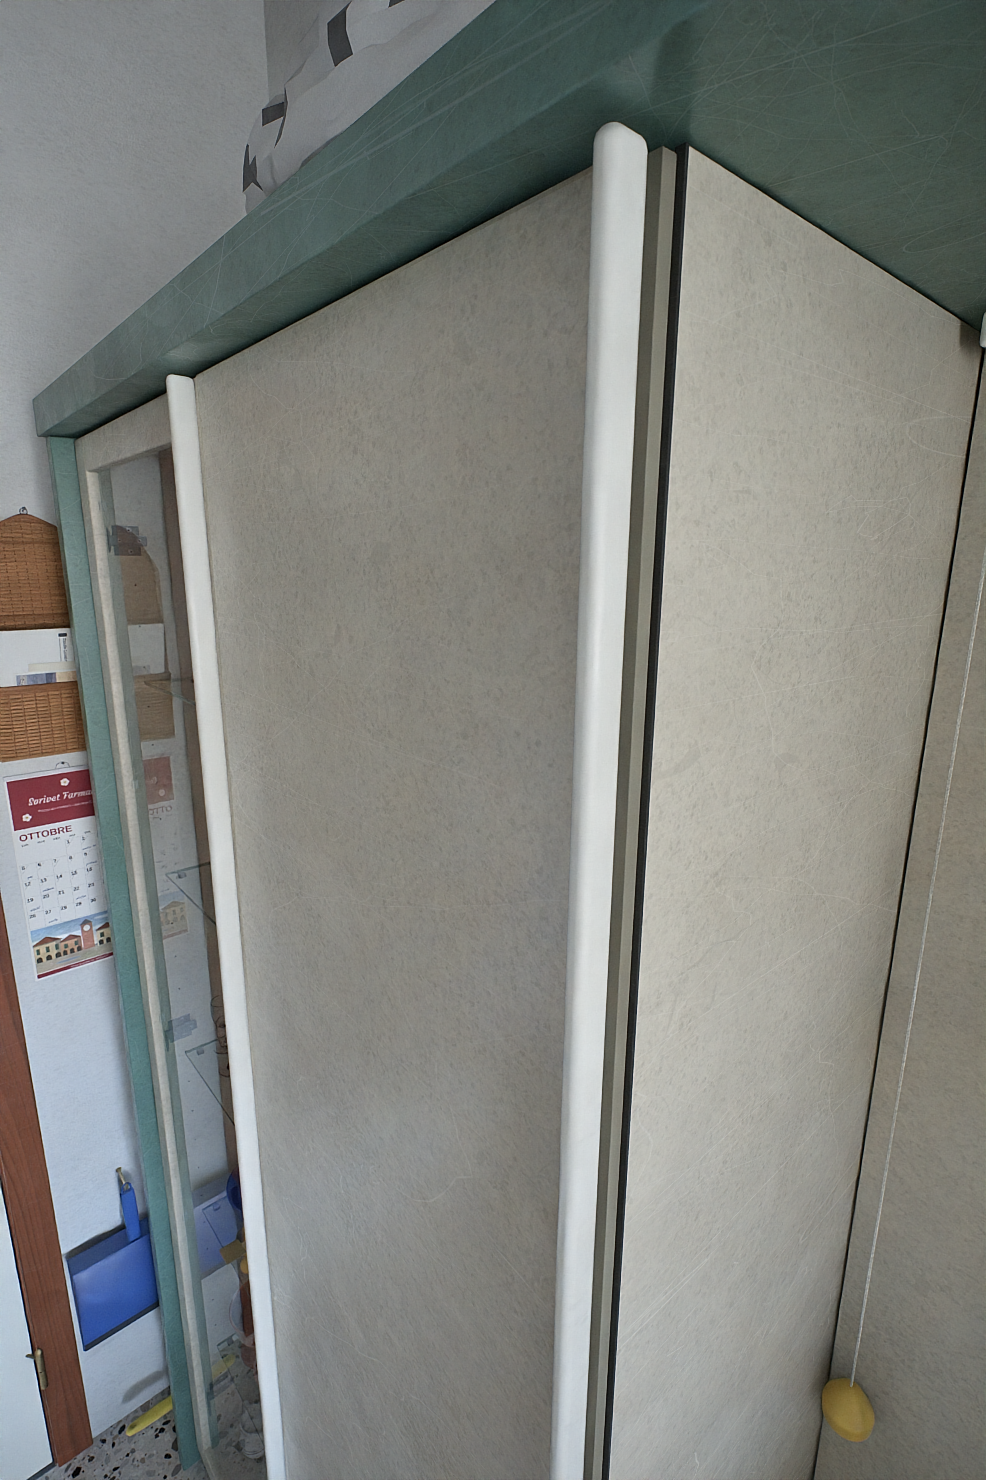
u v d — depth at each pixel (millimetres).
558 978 419
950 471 561
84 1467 1514
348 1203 704
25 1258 1388
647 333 321
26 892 1283
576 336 340
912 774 630
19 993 1309
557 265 342
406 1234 619
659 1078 436
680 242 314
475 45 308
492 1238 516
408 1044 566
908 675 581
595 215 294
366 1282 700
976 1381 678
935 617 597
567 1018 382
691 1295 524
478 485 407
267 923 755
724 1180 525
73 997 1372
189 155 1245
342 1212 719
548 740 395
